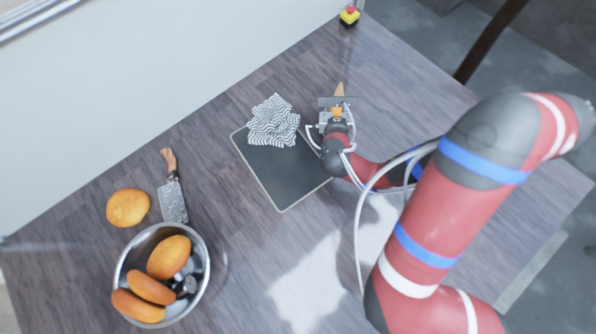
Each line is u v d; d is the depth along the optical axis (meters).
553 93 0.340
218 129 1.046
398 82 1.088
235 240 0.881
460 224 0.331
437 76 1.090
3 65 0.571
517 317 3.942
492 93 5.425
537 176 0.912
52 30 0.582
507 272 0.805
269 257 0.855
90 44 0.652
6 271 0.879
